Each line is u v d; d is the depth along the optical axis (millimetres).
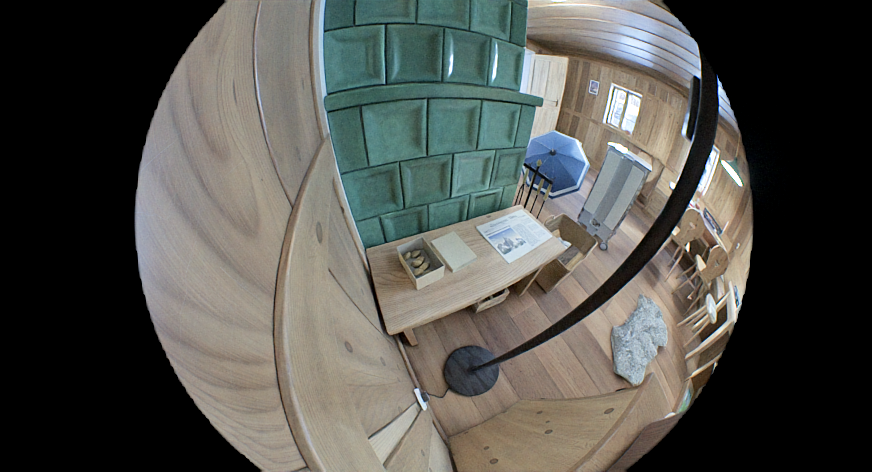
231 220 62
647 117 1522
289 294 99
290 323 85
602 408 163
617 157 953
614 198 1068
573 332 851
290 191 165
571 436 141
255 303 67
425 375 723
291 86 158
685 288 801
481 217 938
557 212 1750
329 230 308
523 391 634
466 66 536
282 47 99
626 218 1761
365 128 493
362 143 518
